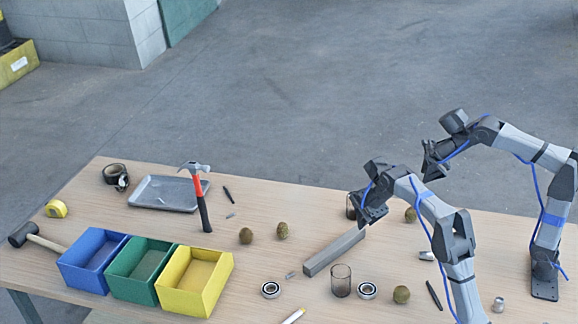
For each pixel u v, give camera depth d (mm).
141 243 1935
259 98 4607
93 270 1932
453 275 1398
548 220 1581
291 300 1742
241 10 6377
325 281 1793
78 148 4222
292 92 4637
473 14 5600
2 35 5233
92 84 5128
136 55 5204
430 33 5335
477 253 1832
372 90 4531
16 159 4174
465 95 4317
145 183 2319
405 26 5534
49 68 5514
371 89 4546
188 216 2129
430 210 1389
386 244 1904
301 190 2194
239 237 1954
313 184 3579
